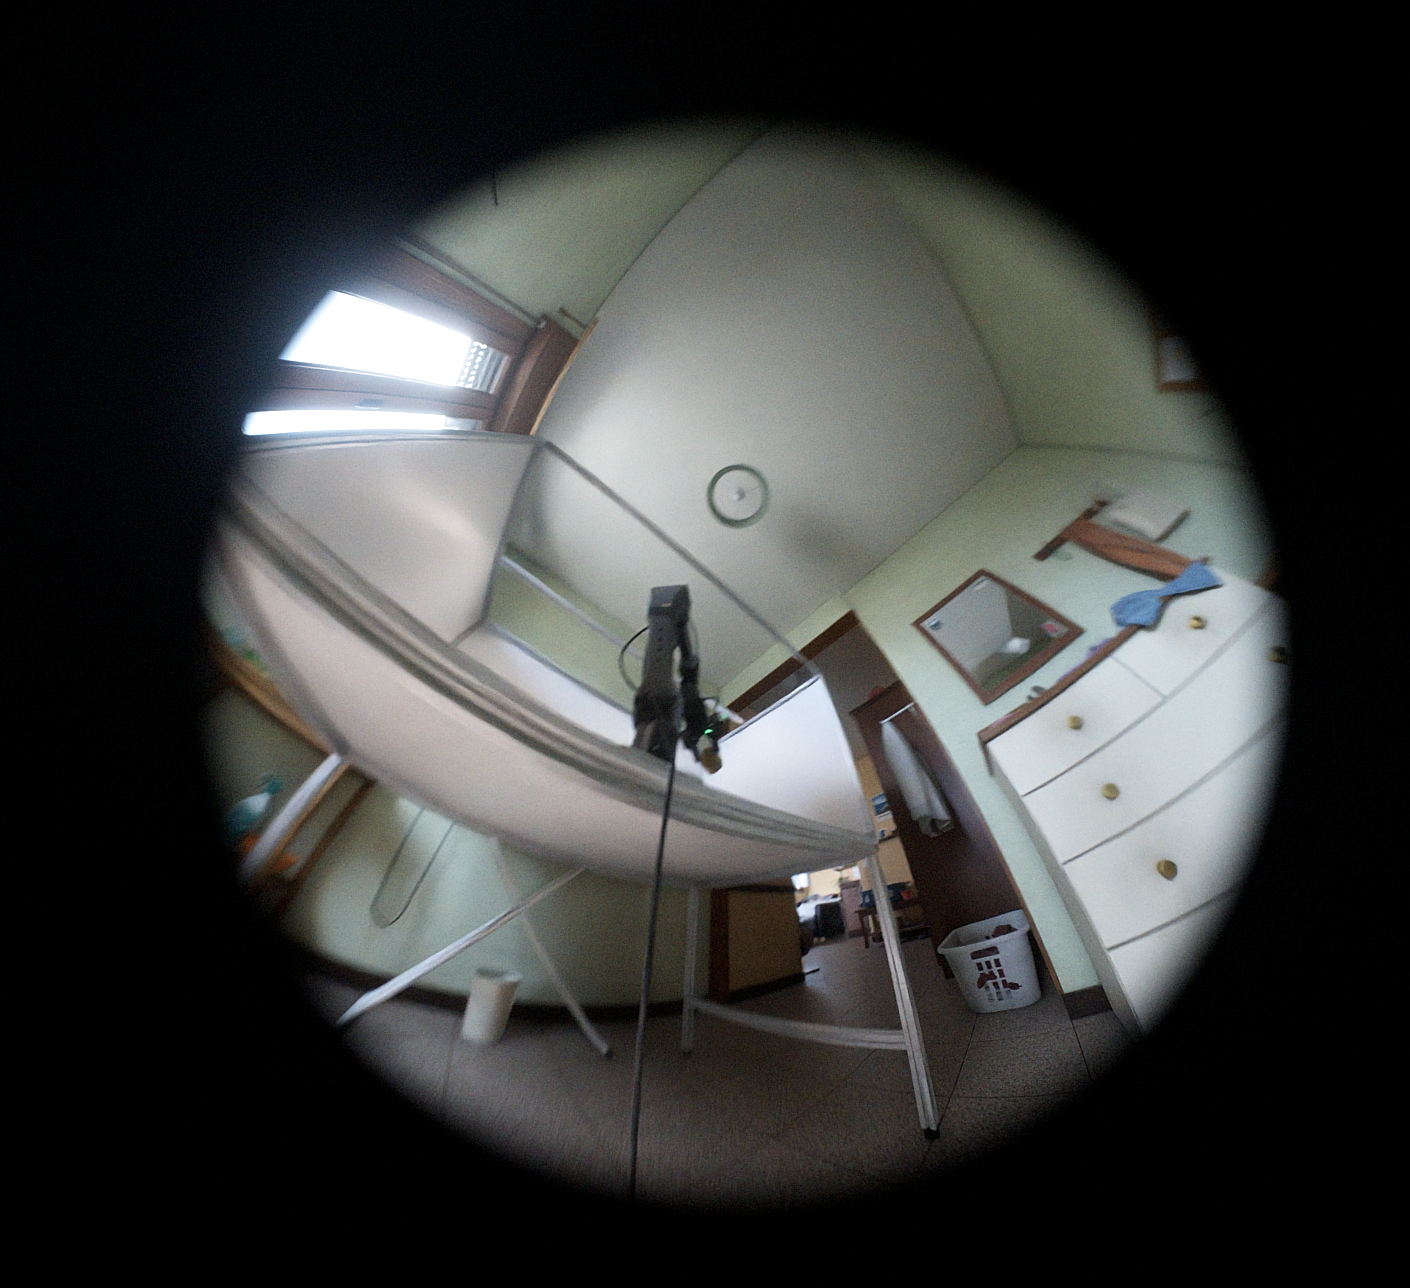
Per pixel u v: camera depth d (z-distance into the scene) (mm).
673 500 1781
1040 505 1052
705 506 1823
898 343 1039
